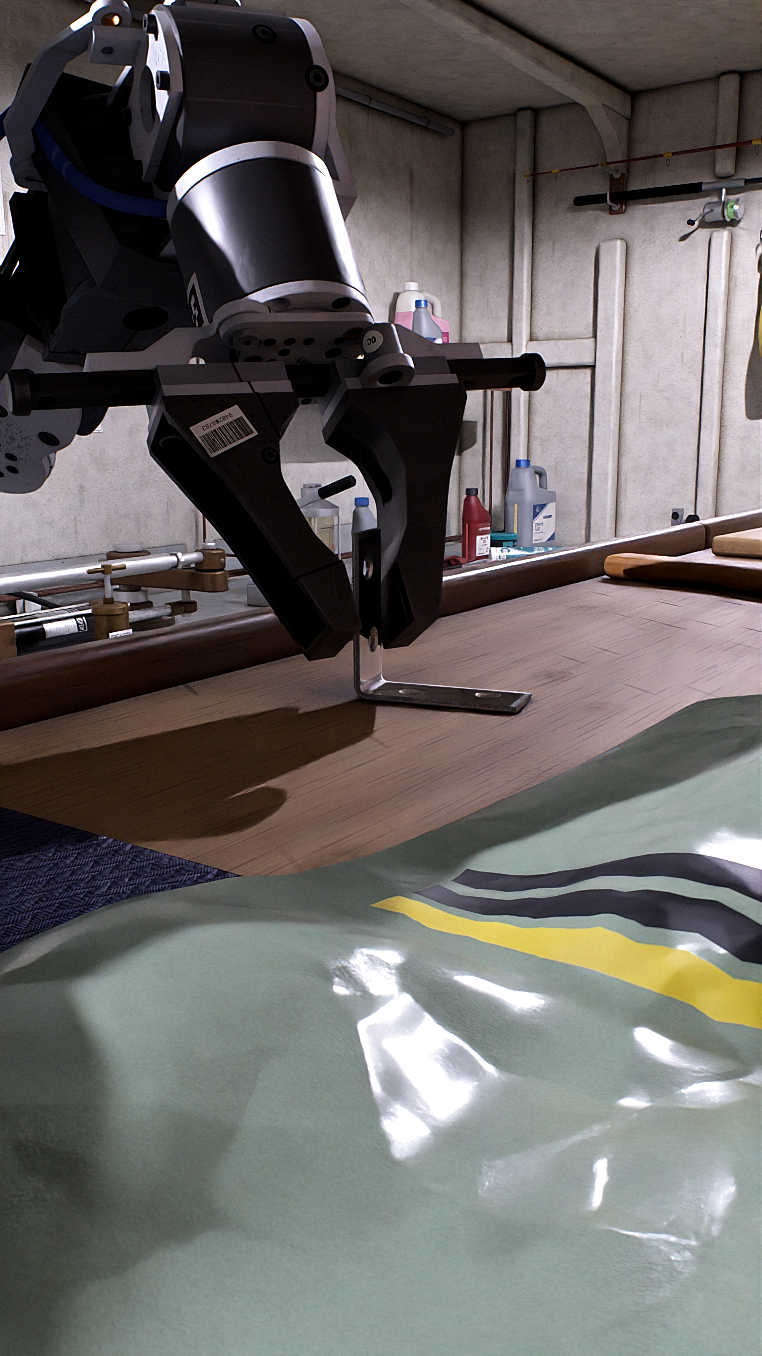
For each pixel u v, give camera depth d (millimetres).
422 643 426
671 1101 128
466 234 3740
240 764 277
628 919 161
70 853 213
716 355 3300
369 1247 109
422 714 323
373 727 310
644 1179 114
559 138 3500
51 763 278
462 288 3784
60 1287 99
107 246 404
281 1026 135
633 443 3539
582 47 2939
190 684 361
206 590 2200
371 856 215
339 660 397
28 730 308
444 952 161
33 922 183
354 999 143
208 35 360
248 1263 106
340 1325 99
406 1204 115
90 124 428
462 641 430
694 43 2911
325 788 258
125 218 422
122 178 425
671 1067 135
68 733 305
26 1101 120
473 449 3869
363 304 356
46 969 147
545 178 3549
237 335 337
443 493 354
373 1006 142
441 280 3684
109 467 2661
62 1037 130
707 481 3381
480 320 3767
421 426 359
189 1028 133
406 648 417
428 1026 142
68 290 434
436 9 2531
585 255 3519
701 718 243
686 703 335
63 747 292
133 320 457
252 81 365
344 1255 108
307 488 2632
